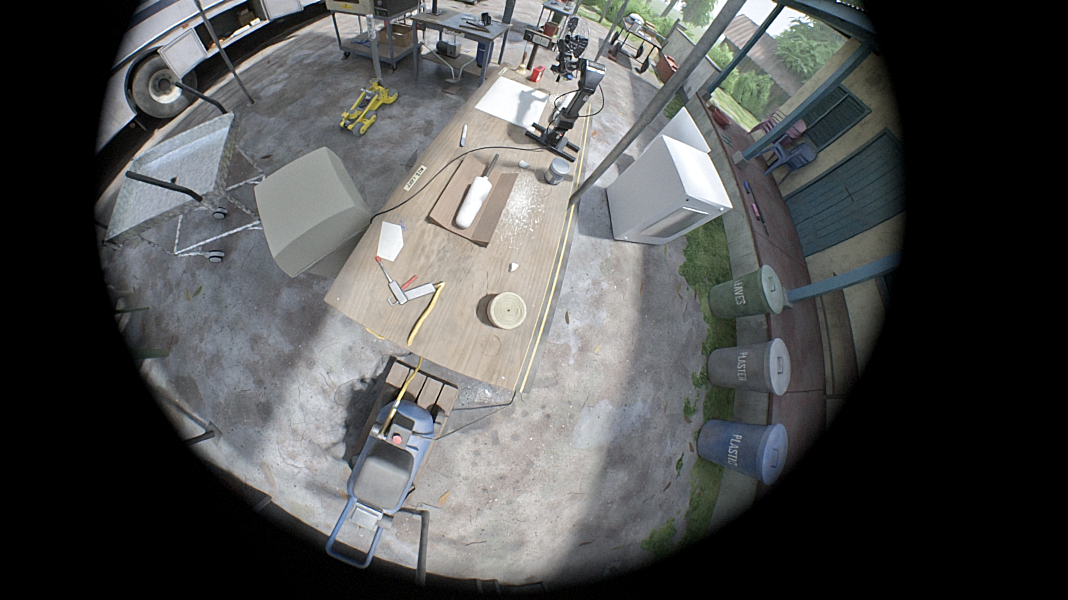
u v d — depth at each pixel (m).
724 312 1.497
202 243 0.831
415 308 0.627
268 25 2.817
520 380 1.159
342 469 0.638
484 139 1.049
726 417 1.056
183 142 0.702
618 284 1.638
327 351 1.002
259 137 1.609
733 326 1.577
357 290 0.610
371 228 0.725
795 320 1.270
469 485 0.746
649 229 1.610
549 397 1.127
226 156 0.754
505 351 0.612
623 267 1.727
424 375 0.984
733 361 1.121
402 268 0.682
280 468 0.503
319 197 0.758
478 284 0.710
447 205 0.792
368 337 1.119
